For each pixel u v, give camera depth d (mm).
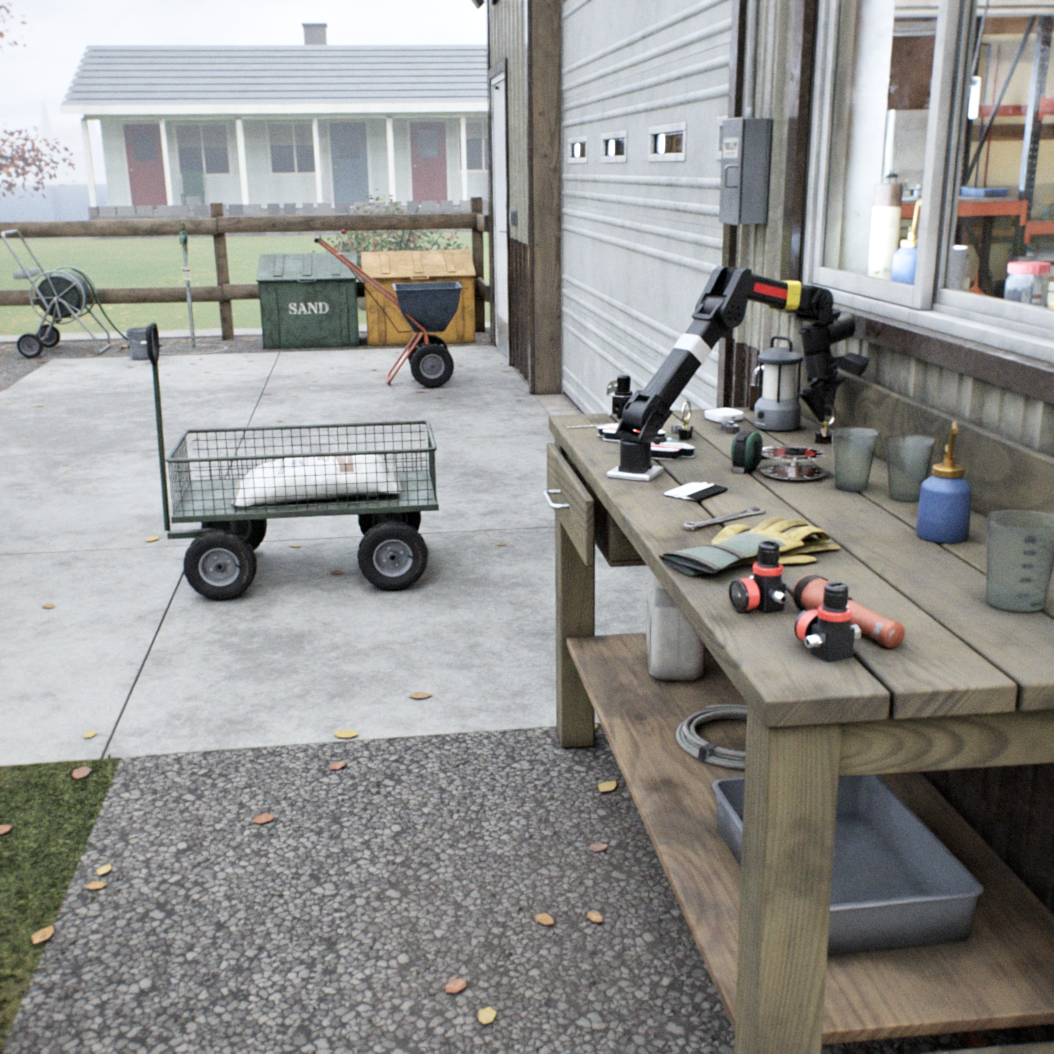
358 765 3049
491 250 9975
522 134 7819
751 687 1429
